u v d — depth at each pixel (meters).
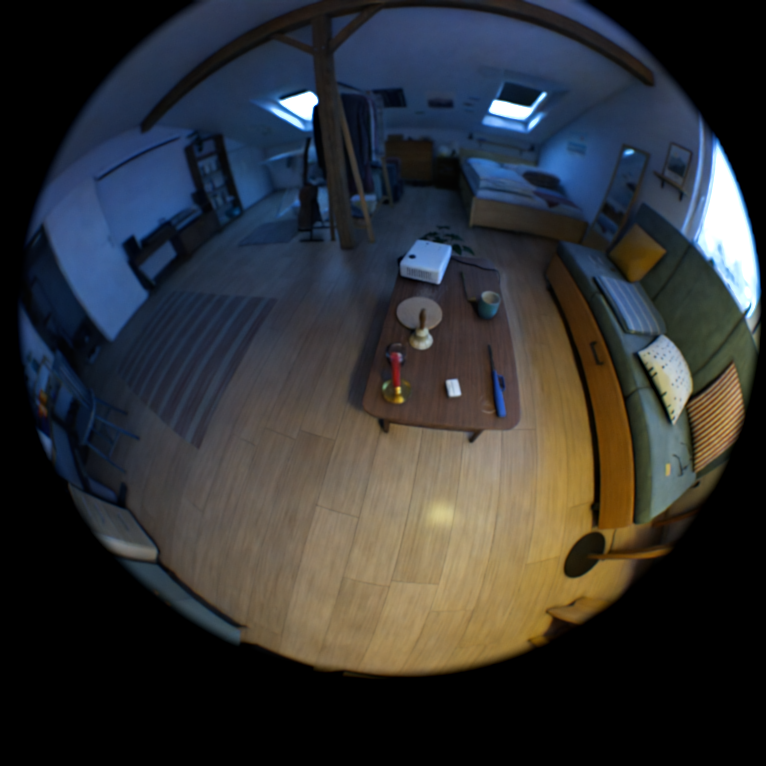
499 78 1.320
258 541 0.523
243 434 0.915
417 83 1.742
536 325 1.336
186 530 0.426
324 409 1.039
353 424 0.984
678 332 0.548
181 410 0.952
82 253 0.727
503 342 0.771
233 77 1.074
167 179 1.812
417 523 0.645
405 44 1.027
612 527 0.275
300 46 0.730
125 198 1.220
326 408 1.043
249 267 2.027
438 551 0.539
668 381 0.404
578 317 1.112
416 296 0.964
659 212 0.738
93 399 0.451
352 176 1.729
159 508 0.445
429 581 0.429
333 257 2.007
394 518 0.667
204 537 0.442
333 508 0.697
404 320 0.859
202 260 2.327
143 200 1.535
